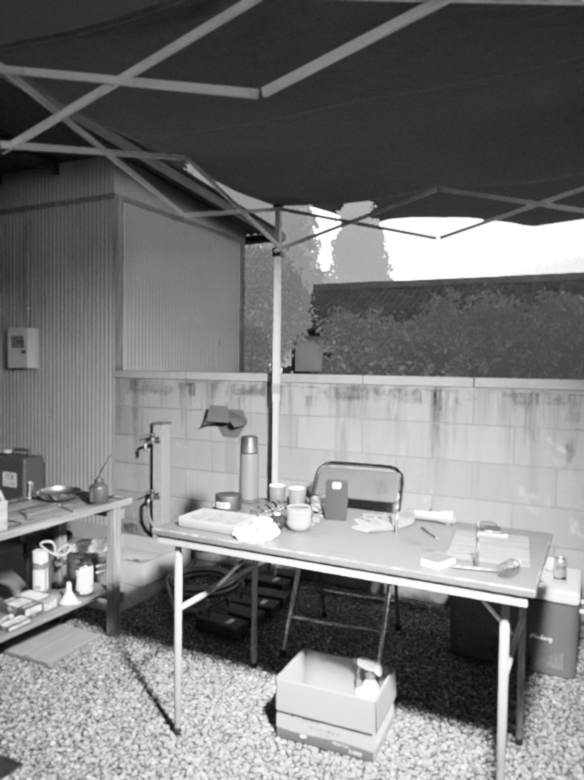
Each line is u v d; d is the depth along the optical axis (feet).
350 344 20.785
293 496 7.680
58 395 14.552
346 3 4.722
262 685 7.885
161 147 8.156
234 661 8.502
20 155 13.404
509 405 10.020
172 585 11.083
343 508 7.116
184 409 12.931
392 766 6.290
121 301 13.886
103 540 11.363
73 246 14.206
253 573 8.222
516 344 18.408
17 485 14.000
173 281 15.573
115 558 9.164
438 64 5.447
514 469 10.012
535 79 5.742
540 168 8.284
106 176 13.710
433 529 6.798
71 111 5.581
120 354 13.906
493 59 5.348
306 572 11.744
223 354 17.741
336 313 20.632
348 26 5.001
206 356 16.975
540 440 9.825
